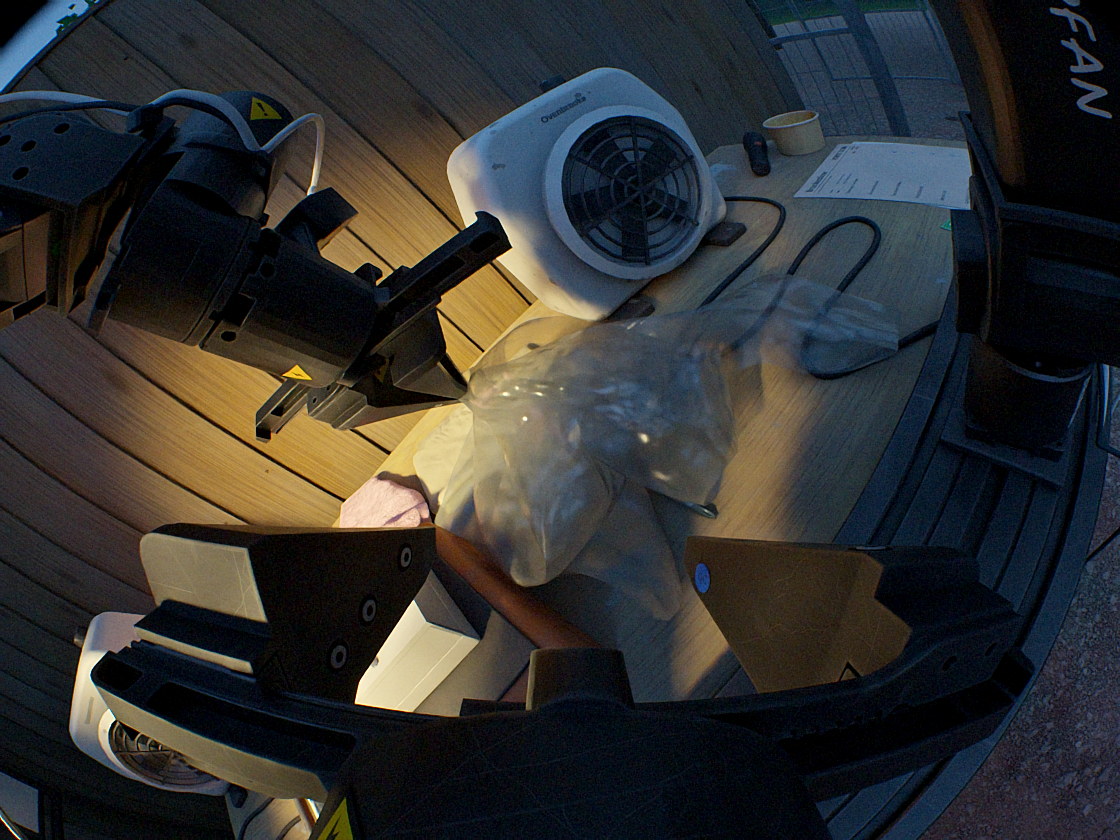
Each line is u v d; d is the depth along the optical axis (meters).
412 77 0.380
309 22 0.253
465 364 0.620
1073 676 0.430
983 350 0.119
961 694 0.051
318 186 0.401
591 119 0.285
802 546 0.081
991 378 0.121
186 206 0.086
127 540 0.408
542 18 0.400
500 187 0.309
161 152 0.079
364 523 0.455
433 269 0.165
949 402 0.179
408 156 0.441
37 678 0.305
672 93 0.582
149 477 0.409
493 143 0.284
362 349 0.178
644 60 0.517
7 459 0.252
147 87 0.185
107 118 0.175
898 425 0.185
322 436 0.541
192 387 0.414
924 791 0.093
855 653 0.059
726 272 0.395
